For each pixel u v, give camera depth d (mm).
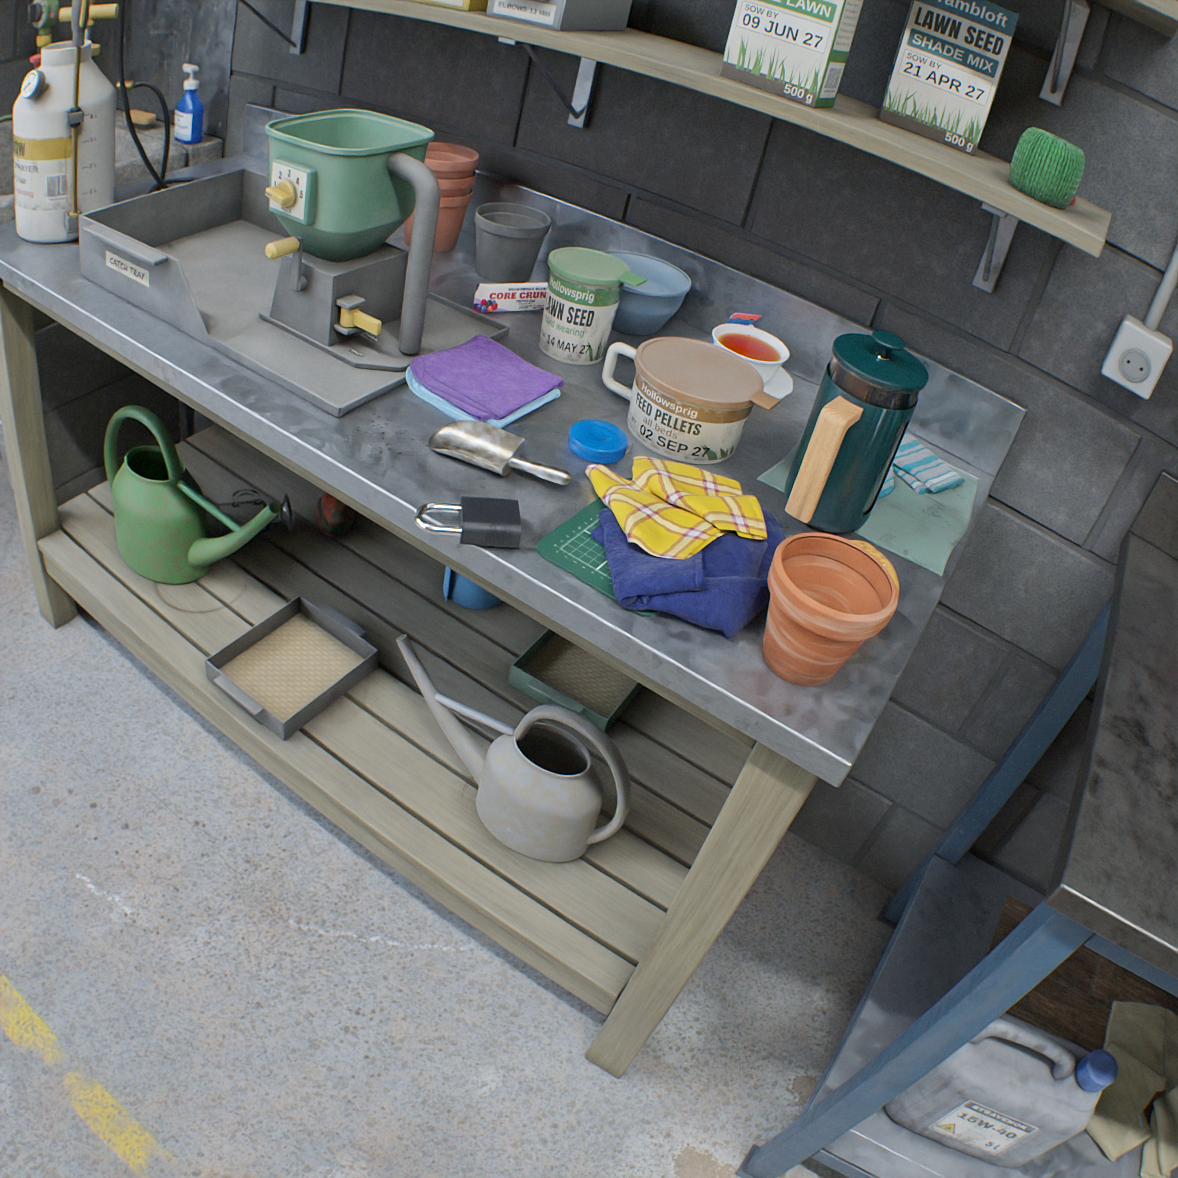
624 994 1166
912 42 888
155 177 1236
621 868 1347
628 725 1576
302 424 970
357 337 1109
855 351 894
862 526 1023
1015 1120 968
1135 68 844
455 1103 1237
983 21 842
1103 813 712
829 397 909
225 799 1562
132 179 1561
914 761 1512
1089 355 1059
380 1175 1123
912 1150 1065
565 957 1217
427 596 1709
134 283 1094
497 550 872
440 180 1299
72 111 1086
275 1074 1208
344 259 1050
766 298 1257
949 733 1454
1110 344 1035
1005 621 1304
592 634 842
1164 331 983
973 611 1328
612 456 1011
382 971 1384
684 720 1597
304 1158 1117
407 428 999
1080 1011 1262
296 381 1024
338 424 981
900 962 1310
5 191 1812
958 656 1377
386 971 1386
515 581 865
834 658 778
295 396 1009
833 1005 1471
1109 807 718
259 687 1458
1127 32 826
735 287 1275
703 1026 1409
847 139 878
